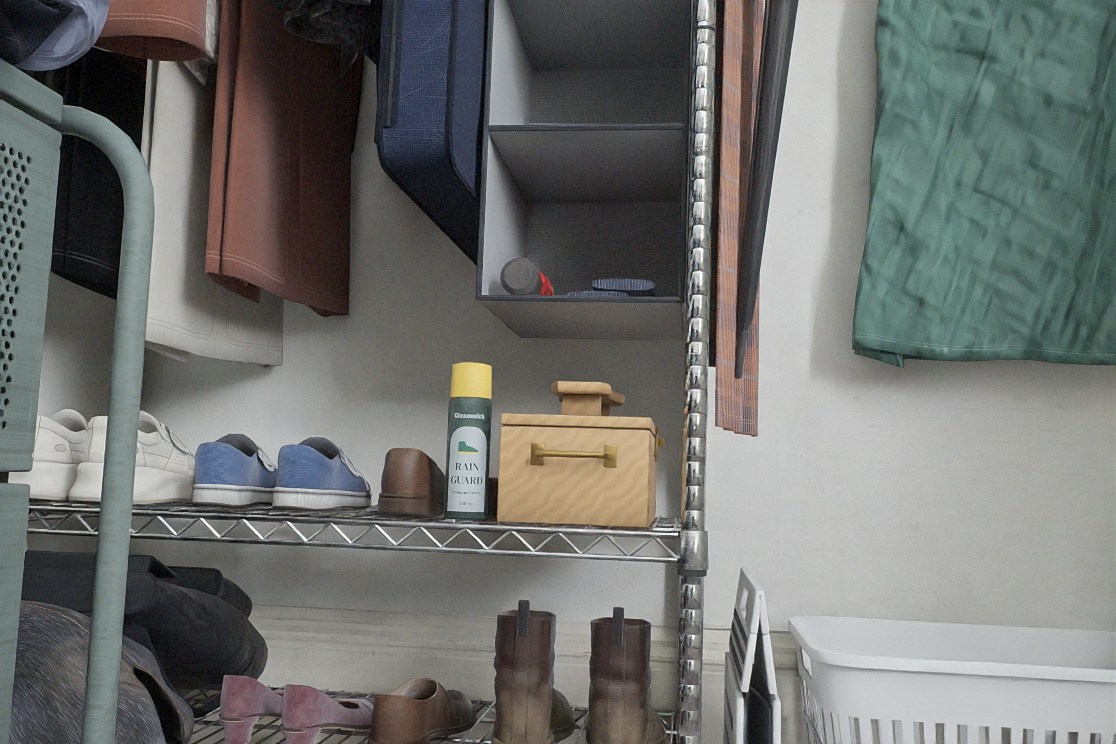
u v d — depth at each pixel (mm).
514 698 1106
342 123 1509
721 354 1138
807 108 1532
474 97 1115
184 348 1255
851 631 1403
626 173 1271
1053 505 1428
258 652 1420
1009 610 1420
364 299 1588
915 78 1417
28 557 1193
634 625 1084
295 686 1143
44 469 1215
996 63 1418
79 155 1196
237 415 1594
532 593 1507
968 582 1431
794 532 1468
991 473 1443
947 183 1409
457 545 1528
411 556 1535
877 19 1442
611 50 1363
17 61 679
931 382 1467
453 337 1564
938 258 1384
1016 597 1421
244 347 1424
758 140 1202
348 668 1507
